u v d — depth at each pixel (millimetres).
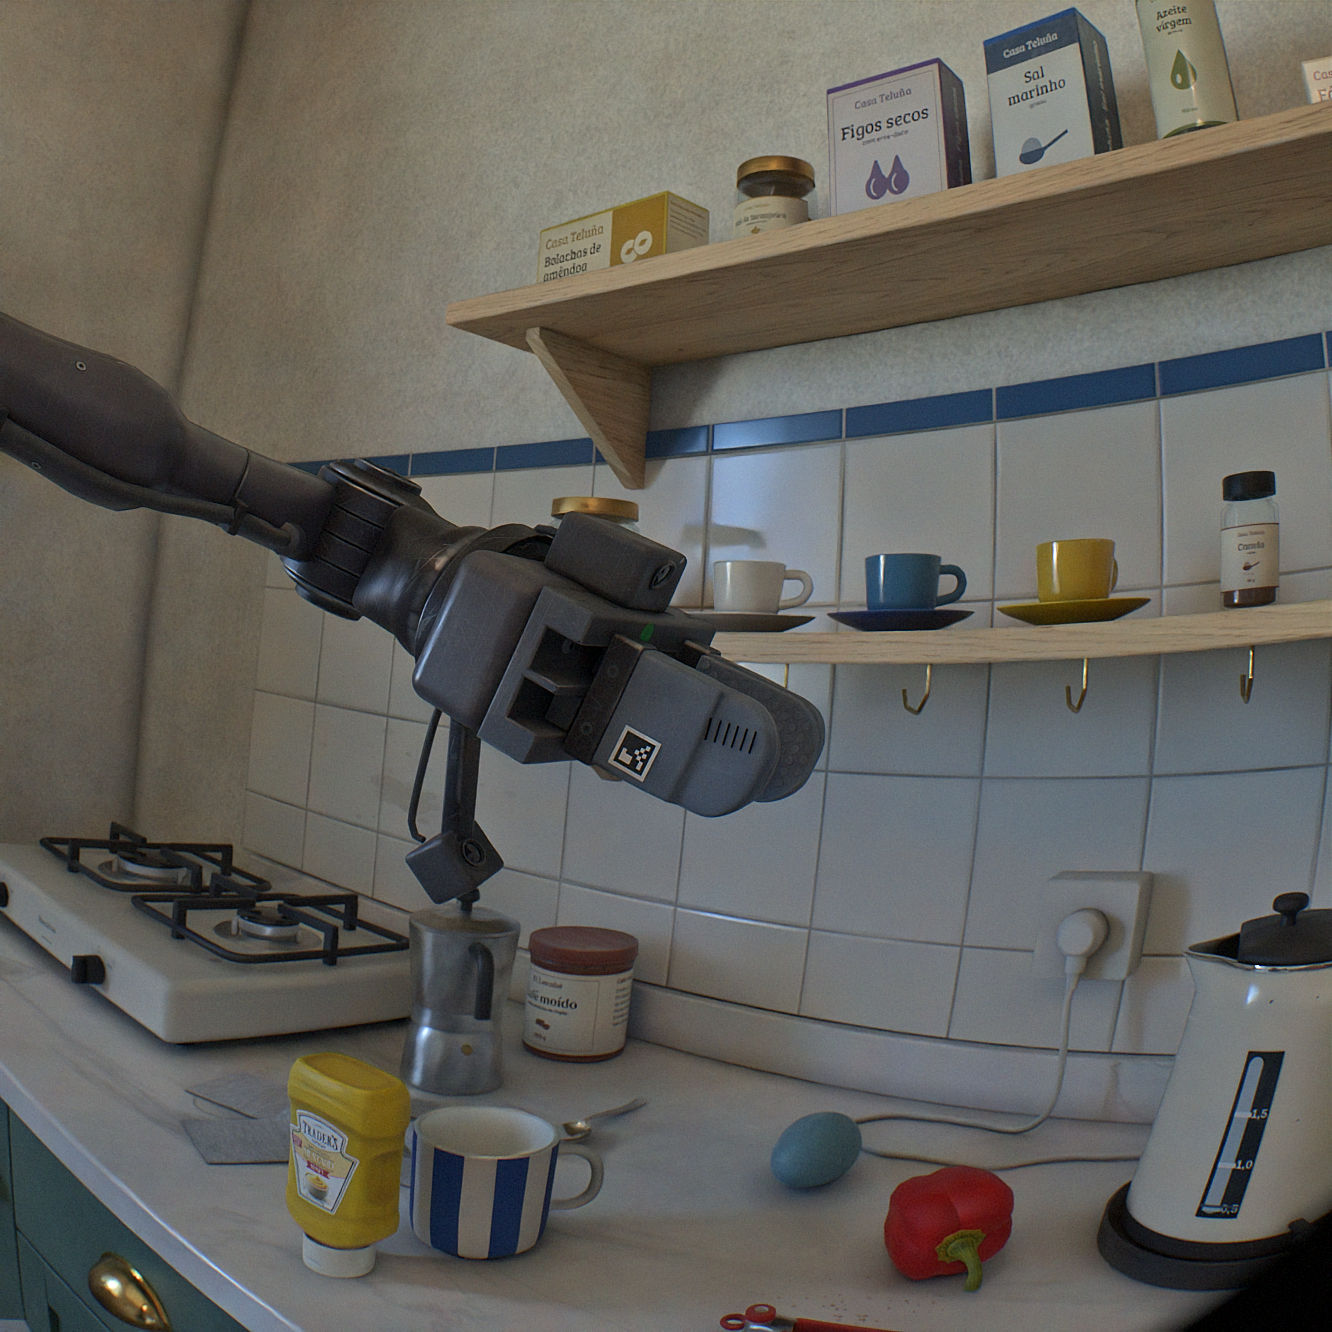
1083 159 691
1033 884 738
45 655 1648
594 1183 516
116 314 1864
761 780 302
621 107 1348
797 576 882
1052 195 704
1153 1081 577
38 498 1699
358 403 1545
